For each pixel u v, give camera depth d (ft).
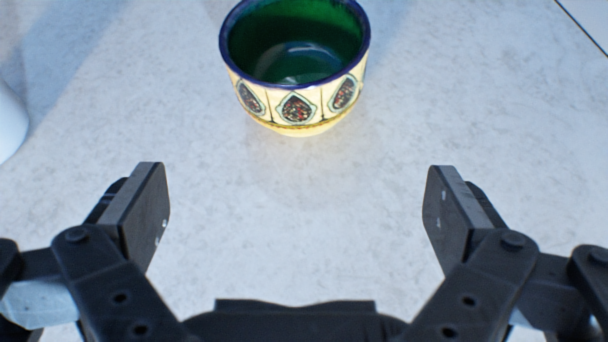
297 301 0.805
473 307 0.248
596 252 0.310
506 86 1.024
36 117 1.071
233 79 0.853
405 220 0.872
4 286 0.291
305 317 0.267
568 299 0.312
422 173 0.922
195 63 1.124
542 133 0.952
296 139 0.986
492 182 0.901
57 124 1.055
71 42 1.201
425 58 1.083
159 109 1.055
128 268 0.273
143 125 1.034
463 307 0.248
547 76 1.032
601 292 0.280
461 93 1.022
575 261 0.310
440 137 0.964
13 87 1.130
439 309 0.247
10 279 0.299
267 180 0.938
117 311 0.241
